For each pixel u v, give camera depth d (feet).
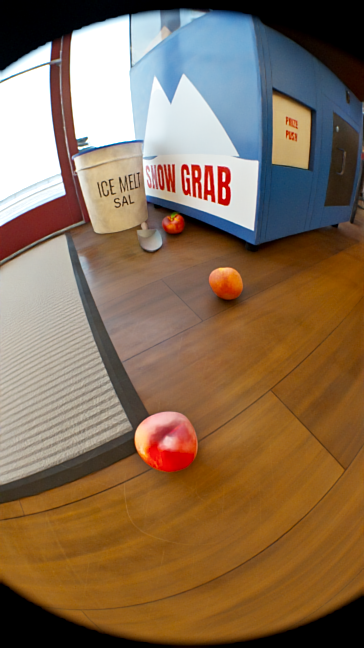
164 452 0.630
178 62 0.870
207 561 0.449
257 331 1.254
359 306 1.373
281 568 0.370
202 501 0.649
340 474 0.628
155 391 1.018
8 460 0.662
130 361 1.149
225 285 1.298
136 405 0.949
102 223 2.494
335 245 2.176
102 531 0.529
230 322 1.317
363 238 2.511
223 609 0.236
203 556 0.468
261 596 0.269
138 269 1.825
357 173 1.906
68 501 0.606
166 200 2.610
